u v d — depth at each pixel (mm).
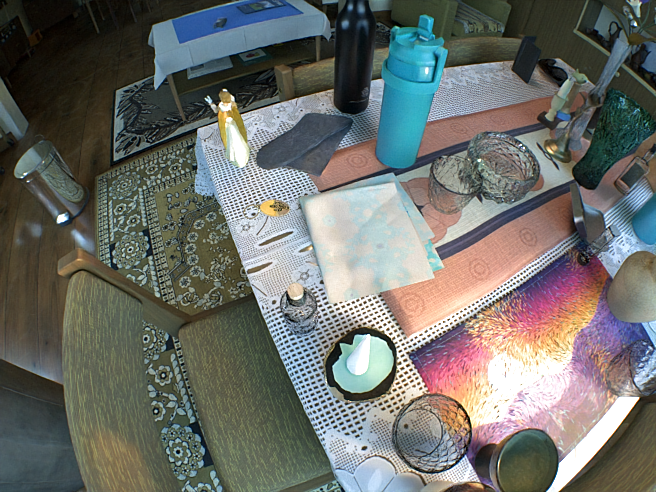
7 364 632
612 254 446
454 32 2082
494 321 389
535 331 379
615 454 361
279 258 439
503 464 261
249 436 563
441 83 685
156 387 1010
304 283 420
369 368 355
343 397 335
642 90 1499
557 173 537
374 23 449
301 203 477
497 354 366
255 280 421
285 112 607
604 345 362
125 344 454
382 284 415
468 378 352
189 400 994
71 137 1774
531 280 419
